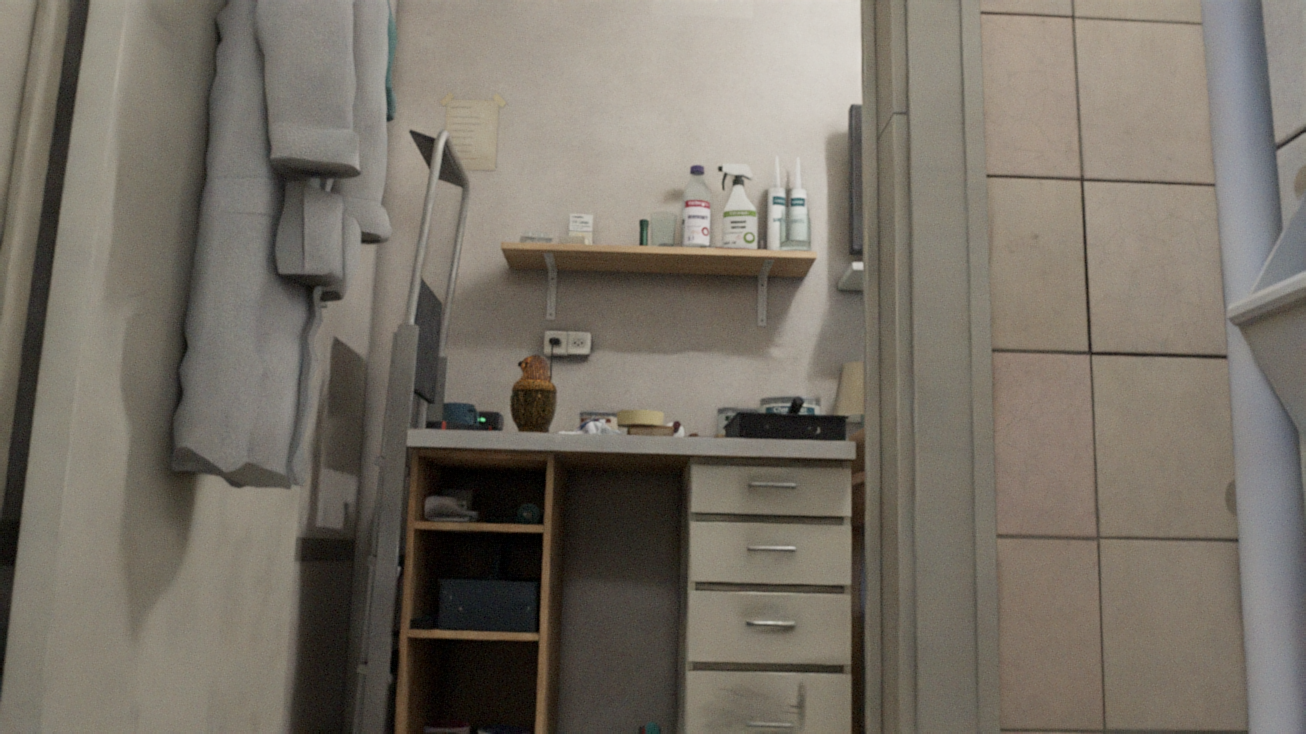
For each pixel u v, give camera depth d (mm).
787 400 2747
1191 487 879
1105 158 928
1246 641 512
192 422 1197
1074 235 916
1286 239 518
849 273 2820
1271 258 517
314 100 1218
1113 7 953
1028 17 951
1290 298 462
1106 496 876
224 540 1429
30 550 983
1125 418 888
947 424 873
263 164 1248
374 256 2961
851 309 2977
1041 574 865
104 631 1082
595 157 3044
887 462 917
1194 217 920
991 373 877
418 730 2486
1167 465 882
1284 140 827
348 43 1238
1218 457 883
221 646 1428
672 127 3063
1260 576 506
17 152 980
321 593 2548
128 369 1121
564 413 2915
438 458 2460
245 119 1252
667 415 2918
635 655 2806
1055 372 894
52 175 1333
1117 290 907
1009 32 948
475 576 2759
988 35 947
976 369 877
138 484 1155
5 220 969
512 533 2635
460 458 2443
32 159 991
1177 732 845
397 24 3108
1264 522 508
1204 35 569
